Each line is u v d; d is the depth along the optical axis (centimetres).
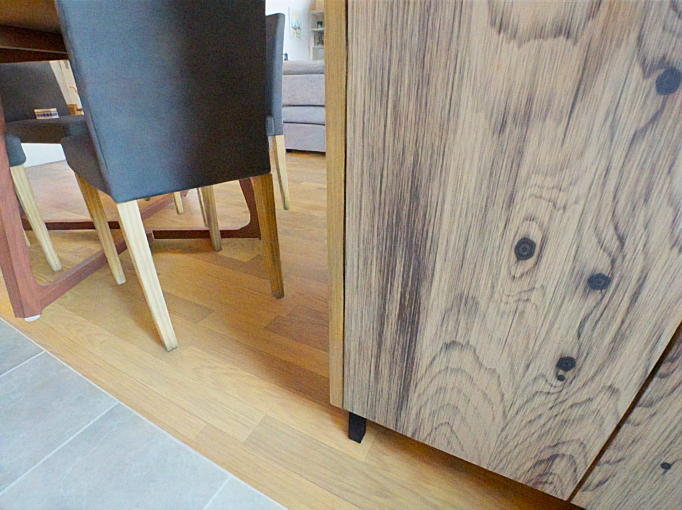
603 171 23.7
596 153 23.5
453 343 36.2
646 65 20.3
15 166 94.2
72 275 98.7
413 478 51.4
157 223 151.1
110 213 164.0
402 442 56.9
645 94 20.9
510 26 22.7
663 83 20.2
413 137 29.1
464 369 37.0
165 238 132.0
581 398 31.9
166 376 70.0
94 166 61.3
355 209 34.9
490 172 27.4
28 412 60.9
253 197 124.6
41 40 84.7
